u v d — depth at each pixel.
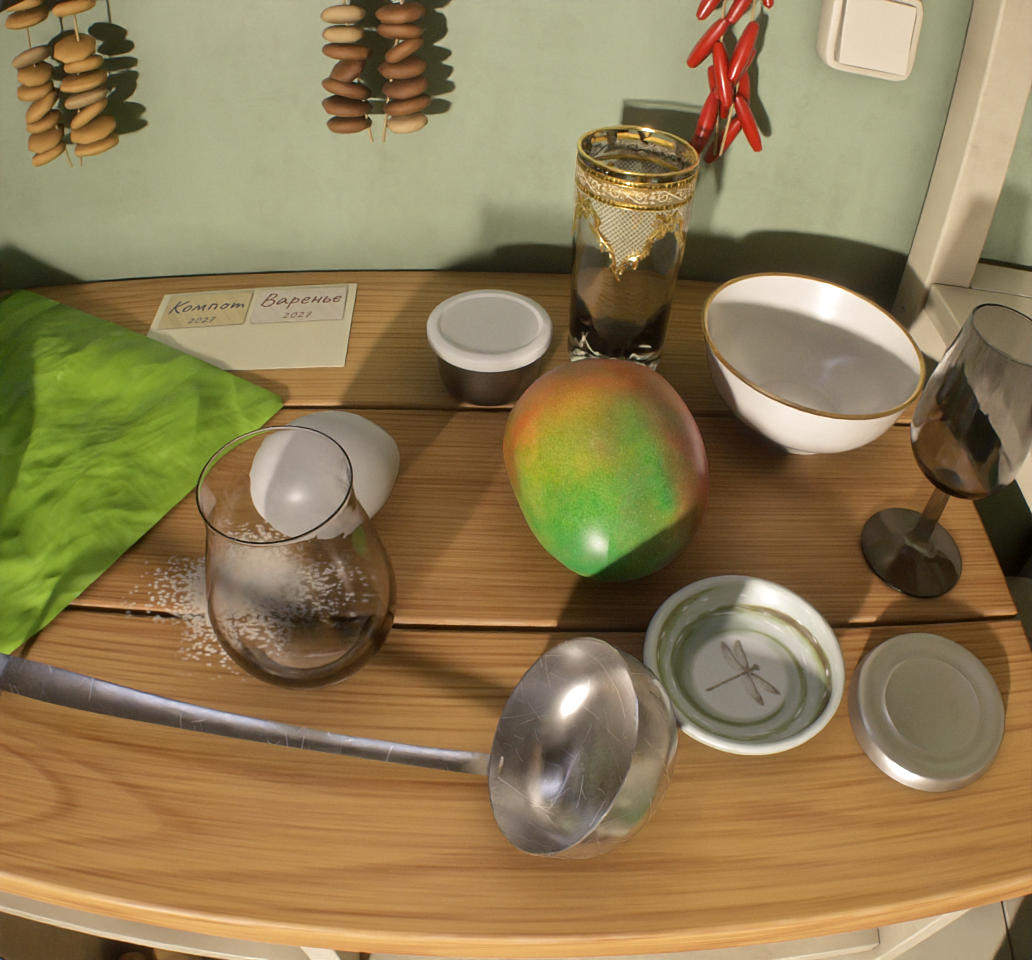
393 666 0.399
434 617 0.419
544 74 0.523
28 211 0.572
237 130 0.543
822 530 0.466
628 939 0.312
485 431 0.511
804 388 0.539
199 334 0.570
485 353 0.496
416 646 0.407
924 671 0.394
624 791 0.287
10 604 0.401
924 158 0.554
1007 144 0.483
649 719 0.299
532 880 0.329
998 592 0.437
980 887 0.318
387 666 0.398
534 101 0.537
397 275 0.624
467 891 0.324
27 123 0.469
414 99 0.485
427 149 0.562
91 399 0.517
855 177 0.570
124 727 0.364
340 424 0.420
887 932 0.500
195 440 0.487
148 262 0.616
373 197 0.588
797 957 0.506
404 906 0.318
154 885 0.312
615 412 0.398
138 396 0.519
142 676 0.384
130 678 0.383
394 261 0.628
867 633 0.418
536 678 0.362
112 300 0.602
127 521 0.441
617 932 0.313
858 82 0.515
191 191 0.575
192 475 0.472
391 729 0.375
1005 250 0.605
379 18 0.446
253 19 0.484
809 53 0.503
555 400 0.412
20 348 0.541
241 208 0.589
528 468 0.410
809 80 0.518
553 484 0.397
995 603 0.432
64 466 0.467
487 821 0.347
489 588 0.432
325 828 0.340
